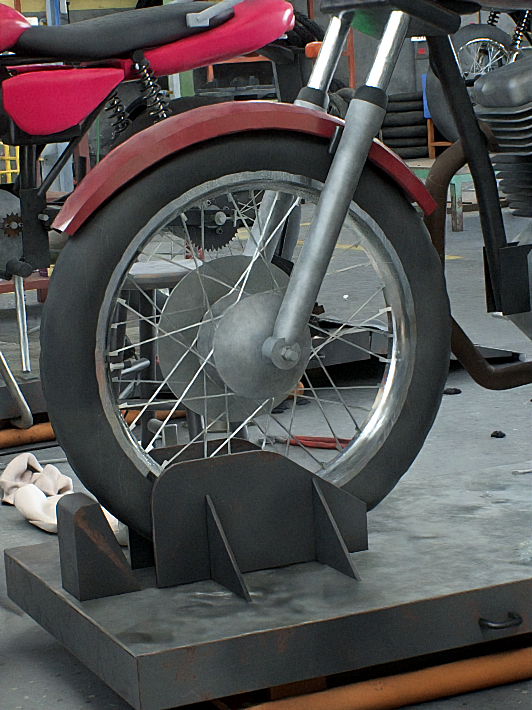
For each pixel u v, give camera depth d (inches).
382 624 91.86
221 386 100.75
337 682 94.25
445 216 105.35
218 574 97.30
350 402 177.64
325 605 92.65
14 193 180.13
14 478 148.32
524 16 347.58
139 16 177.02
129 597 96.22
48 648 107.55
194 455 101.81
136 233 95.39
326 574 98.18
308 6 568.84
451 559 99.54
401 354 103.21
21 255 177.34
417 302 102.57
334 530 98.19
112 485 96.16
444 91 103.04
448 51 102.03
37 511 135.72
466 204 375.04
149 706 87.21
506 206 380.10
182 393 101.49
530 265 105.24
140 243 95.75
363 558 100.84
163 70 178.29
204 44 179.47
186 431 168.61
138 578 99.69
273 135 97.61
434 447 155.22
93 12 536.02
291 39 543.77
